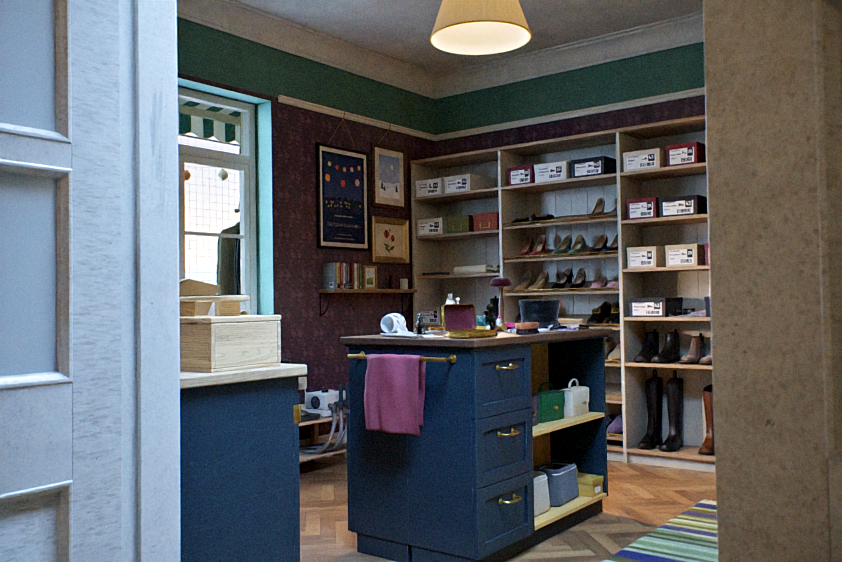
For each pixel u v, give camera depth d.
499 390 3.123
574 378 3.990
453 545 3.026
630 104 5.436
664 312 4.919
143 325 1.364
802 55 0.577
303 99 5.323
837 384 0.559
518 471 3.201
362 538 3.317
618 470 4.831
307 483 4.613
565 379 4.021
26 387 1.171
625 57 5.467
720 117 0.624
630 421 5.107
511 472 3.159
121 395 1.295
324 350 5.404
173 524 1.399
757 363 0.600
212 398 1.682
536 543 3.392
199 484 1.650
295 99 5.228
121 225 1.349
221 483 1.694
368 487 3.295
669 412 5.085
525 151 5.714
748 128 0.607
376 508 3.266
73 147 1.241
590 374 3.937
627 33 5.352
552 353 4.068
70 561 1.216
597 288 5.192
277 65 5.150
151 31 1.395
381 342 3.240
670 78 5.284
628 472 4.772
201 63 4.680
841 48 0.565
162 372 1.391
